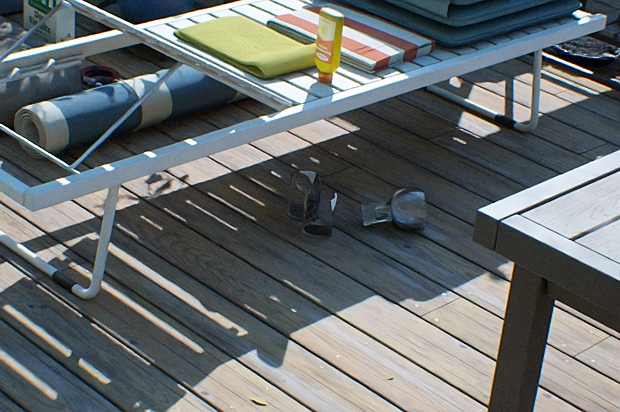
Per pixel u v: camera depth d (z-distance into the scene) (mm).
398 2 3707
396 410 2829
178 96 3886
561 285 1908
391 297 3213
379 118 4094
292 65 3412
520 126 4084
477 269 3362
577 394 2934
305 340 3025
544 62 4608
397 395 2875
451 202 3661
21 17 4555
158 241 3347
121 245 3315
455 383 2930
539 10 3862
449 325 3128
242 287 3195
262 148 3847
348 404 2833
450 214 3608
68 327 2991
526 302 2020
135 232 3376
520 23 3800
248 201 3567
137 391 2810
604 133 4140
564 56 4610
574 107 4293
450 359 3009
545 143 4040
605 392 2949
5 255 3229
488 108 4230
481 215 1977
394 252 3400
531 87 4405
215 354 2948
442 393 2895
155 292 3144
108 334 2980
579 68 4444
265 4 3847
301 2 3886
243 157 3789
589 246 1915
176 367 2894
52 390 2788
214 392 2829
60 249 3275
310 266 3305
